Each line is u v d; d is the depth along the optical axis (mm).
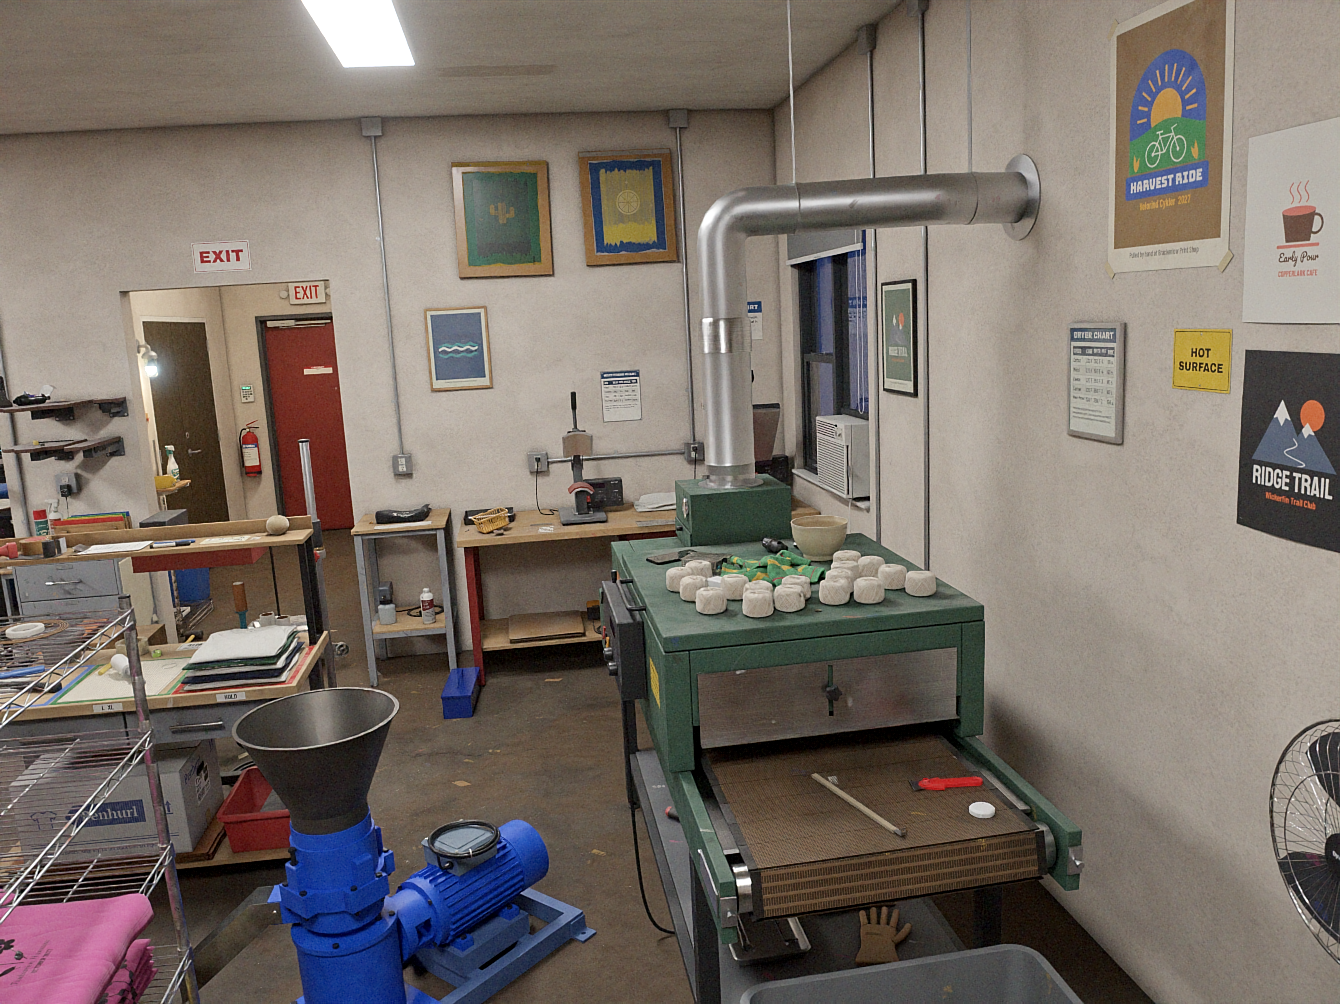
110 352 5211
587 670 5357
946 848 1914
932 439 3753
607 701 4901
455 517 5653
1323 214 1831
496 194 5351
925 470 3805
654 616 2369
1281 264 1949
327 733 2606
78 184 5044
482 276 5416
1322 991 1965
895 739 2416
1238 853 2206
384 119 5229
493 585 5755
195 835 3361
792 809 2099
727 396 3099
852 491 4572
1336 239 1805
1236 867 2215
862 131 4208
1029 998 2040
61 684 3216
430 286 5415
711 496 3072
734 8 3677
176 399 7648
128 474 5333
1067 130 2675
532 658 5595
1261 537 2074
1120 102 2427
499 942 2840
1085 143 2597
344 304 5360
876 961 2418
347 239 5305
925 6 3459
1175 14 2190
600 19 3732
